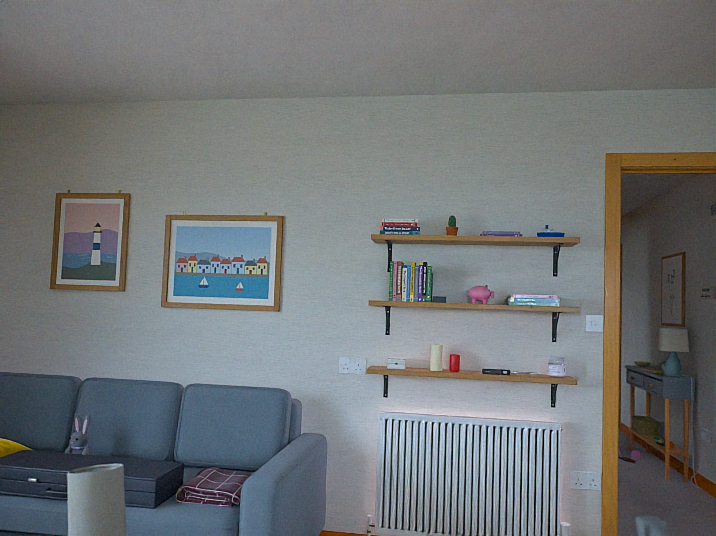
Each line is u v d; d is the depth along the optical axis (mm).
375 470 3053
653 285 5594
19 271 3450
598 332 2922
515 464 2861
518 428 2868
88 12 2360
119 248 3349
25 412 3054
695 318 4614
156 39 2582
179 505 2344
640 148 2944
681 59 2596
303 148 3222
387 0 2186
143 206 3351
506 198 3033
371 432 3068
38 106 3498
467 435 2904
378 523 2943
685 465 4550
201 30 2481
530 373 2862
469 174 3071
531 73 2805
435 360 2926
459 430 2913
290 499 2324
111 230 3364
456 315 3036
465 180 3072
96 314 3356
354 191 3162
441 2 2187
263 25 2417
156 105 3377
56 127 3471
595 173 2971
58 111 3475
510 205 3028
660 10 2189
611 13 2223
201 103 3334
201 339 3247
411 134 3132
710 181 4408
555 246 2939
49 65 2916
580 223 2968
